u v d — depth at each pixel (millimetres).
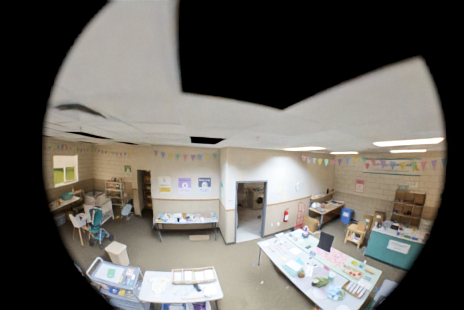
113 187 4347
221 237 3733
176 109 690
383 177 3111
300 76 355
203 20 169
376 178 3386
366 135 1039
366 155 3880
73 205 2201
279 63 307
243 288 1764
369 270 998
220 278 2011
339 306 646
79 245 1120
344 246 2656
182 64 306
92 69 194
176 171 3806
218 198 4286
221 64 323
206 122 1017
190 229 3856
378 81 259
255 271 2283
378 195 3196
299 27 176
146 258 2053
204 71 353
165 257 2325
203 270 1581
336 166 5260
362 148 2291
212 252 2919
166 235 3306
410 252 806
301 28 177
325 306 737
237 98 562
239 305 1331
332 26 148
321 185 4901
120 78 302
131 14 103
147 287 914
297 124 962
